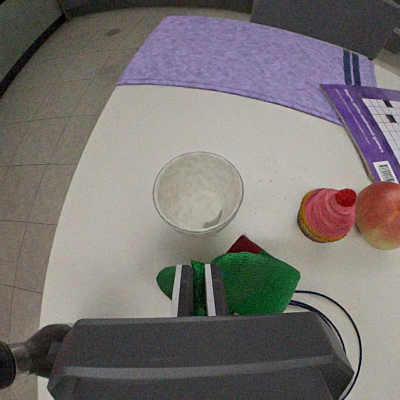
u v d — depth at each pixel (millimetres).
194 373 74
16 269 852
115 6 963
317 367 83
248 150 302
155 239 274
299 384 76
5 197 848
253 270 207
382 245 281
